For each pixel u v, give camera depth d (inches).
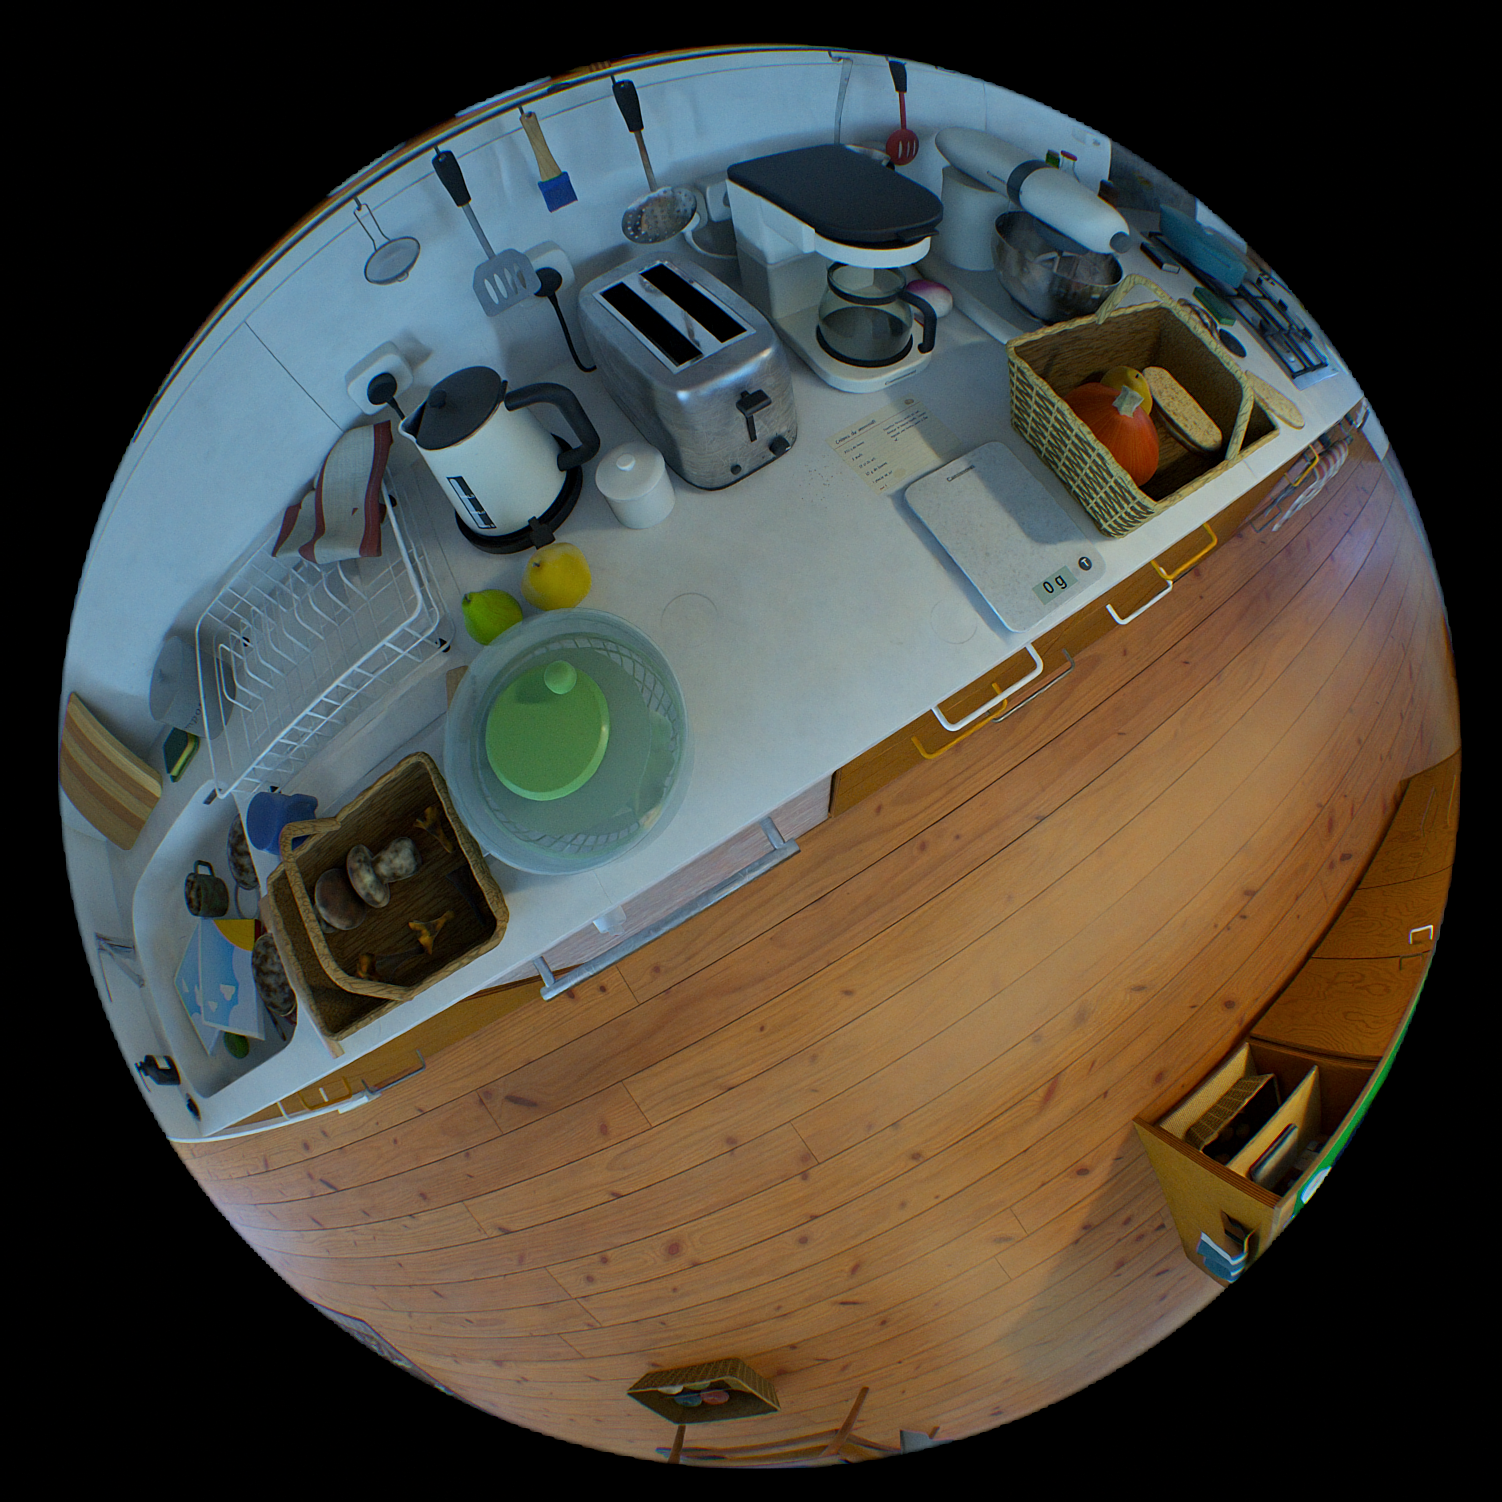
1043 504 29.90
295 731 32.13
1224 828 58.92
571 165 20.72
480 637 29.67
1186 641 62.74
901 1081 57.97
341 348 23.30
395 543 33.54
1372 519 62.72
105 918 28.85
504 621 29.71
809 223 21.66
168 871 35.09
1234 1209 30.14
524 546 32.10
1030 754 62.31
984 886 60.58
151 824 32.66
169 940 36.86
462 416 24.33
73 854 24.35
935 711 32.14
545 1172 58.80
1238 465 30.31
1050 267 30.40
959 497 30.27
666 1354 52.74
